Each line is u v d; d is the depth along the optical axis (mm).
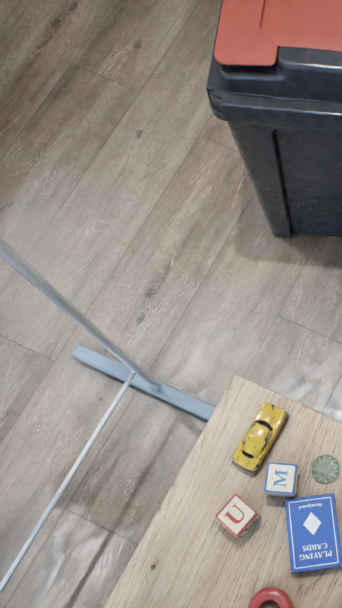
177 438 1226
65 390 1253
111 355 1275
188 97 1460
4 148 1415
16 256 687
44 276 1326
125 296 1314
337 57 868
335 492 781
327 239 1356
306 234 1360
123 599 744
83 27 1513
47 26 1511
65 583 1148
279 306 1310
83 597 1141
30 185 1389
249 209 1376
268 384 1259
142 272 1330
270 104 921
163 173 1401
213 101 933
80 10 1526
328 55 868
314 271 1334
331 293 1319
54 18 1518
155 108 1450
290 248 1350
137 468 1209
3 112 1442
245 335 1290
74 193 1384
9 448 1219
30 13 1520
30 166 1403
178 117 1444
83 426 1232
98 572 1153
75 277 1325
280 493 742
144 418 1237
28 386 1255
